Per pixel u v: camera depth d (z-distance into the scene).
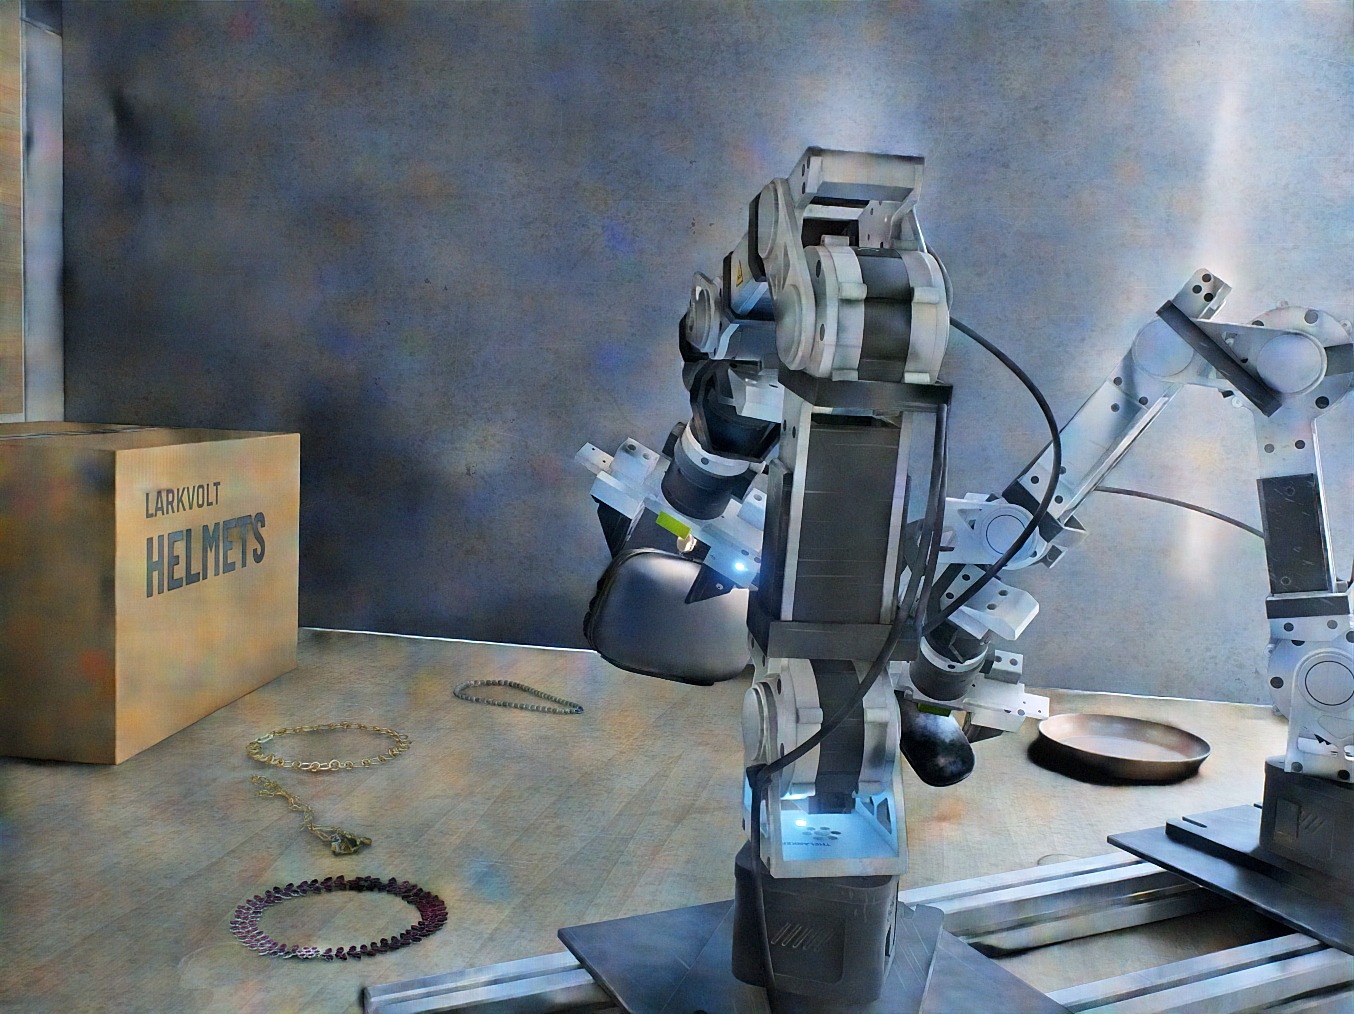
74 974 0.785
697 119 1.679
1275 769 0.924
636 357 1.722
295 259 1.797
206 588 1.347
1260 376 0.895
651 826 1.088
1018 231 1.619
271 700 1.442
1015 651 1.667
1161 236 1.589
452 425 1.778
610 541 1.071
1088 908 0.907
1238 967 0.781
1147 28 1.570
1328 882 0.875
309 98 1.772
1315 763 0.897
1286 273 1.567
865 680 0.591
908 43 1.622
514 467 1.767
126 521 1.182
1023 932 0.871
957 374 1.649
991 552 0.998
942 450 0.619
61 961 0.801
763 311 0.818
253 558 1.458
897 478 0.683
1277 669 0.911
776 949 0.684
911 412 0.674
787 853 0.681
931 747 1.159
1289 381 0.886
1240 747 1.419
